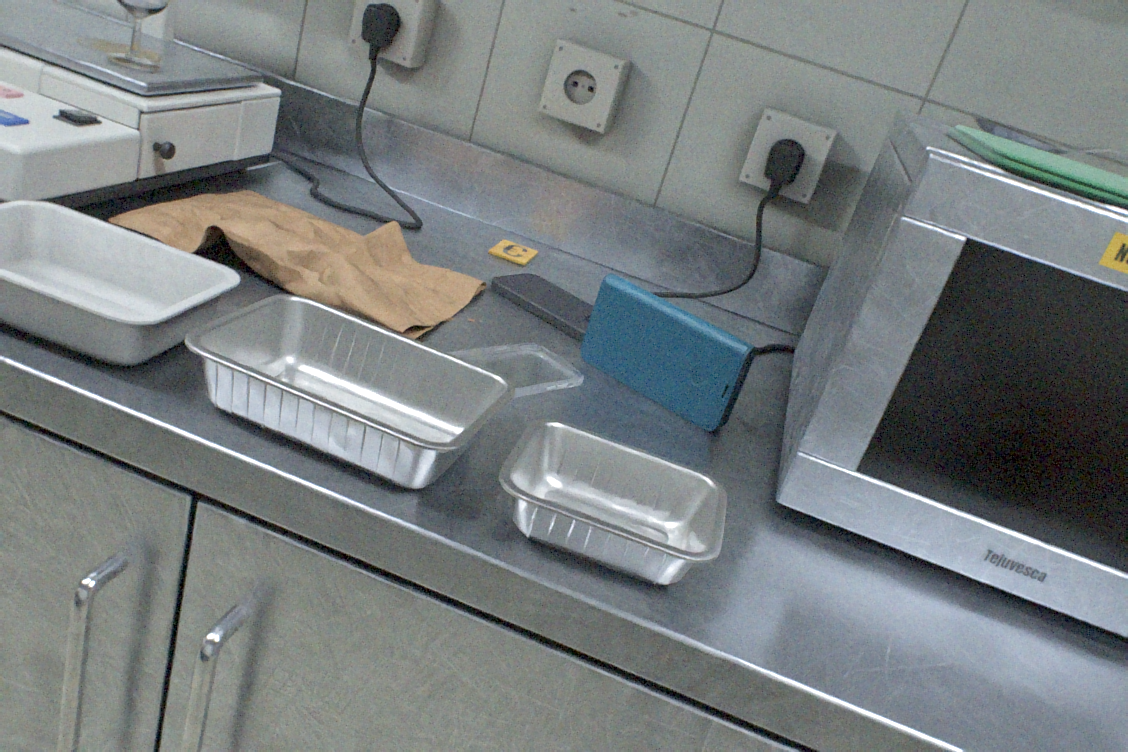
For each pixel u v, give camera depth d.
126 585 0.681
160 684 0.707
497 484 0.674
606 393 0.868
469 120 1.226
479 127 1.226
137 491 0.649
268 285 0.869
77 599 0.639
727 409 0.850
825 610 0.649
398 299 0.877
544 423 0.683
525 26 1.169
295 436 0.636
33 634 0.722
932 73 1.075
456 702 0.641
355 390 0.733
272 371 0.723
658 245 1.195
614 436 0.795
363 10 1.160
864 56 1.086
